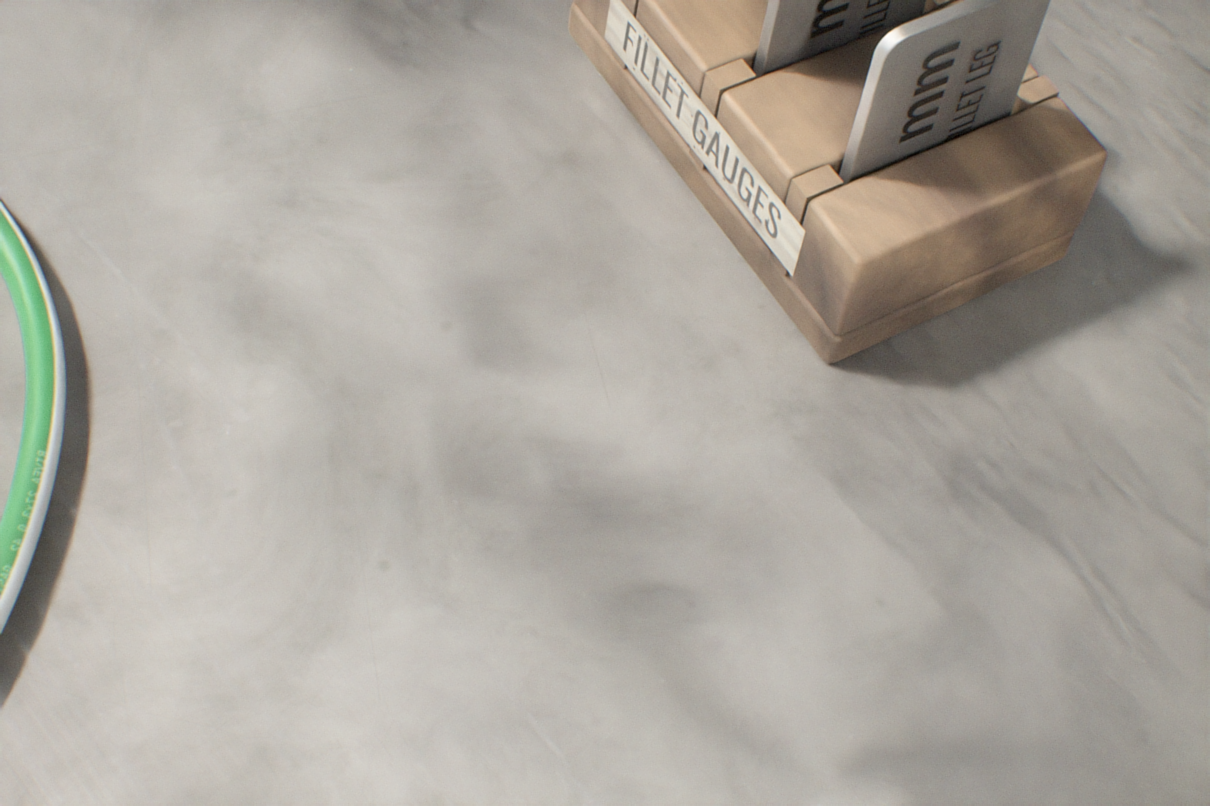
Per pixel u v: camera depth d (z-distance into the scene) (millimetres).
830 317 462
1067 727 432
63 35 502
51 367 443
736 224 481
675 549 445
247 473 445
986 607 445
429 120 499
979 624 443
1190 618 448
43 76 495
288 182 485
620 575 441
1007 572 450
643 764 419
